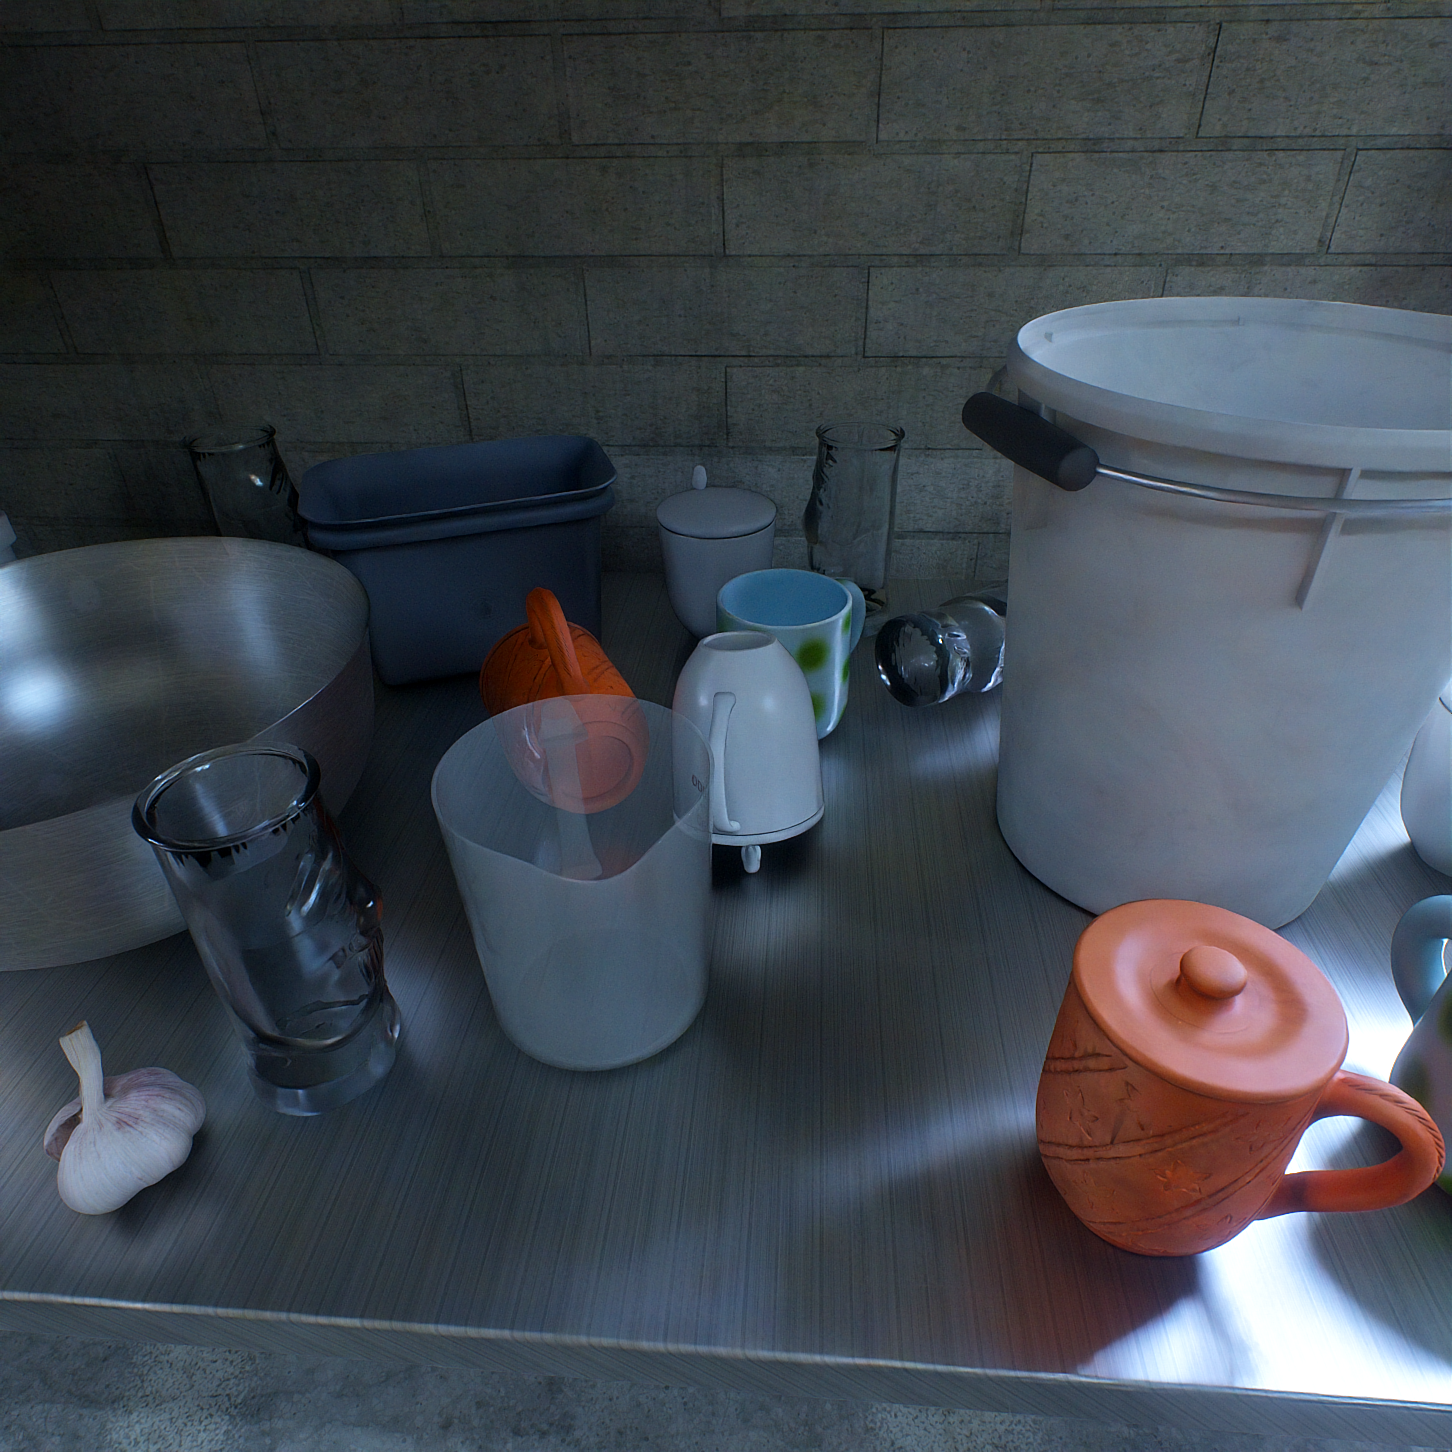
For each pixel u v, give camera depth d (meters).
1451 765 0.497
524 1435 0.495
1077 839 0.496
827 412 0.818
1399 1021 0.456
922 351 0.785
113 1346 0.533
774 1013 0.465
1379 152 0.687
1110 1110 0.323
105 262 0.796
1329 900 0.522
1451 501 0.327
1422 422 0.482
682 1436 0.494
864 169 0.717
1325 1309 0.351
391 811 0.597
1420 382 0.479
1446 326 0.472
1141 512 0.384
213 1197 0.393
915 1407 0.503
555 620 0.556
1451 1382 0.331
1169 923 0.350
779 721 0.518
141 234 0.782
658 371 0.810
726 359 0.801
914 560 0.887
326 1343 0.362
